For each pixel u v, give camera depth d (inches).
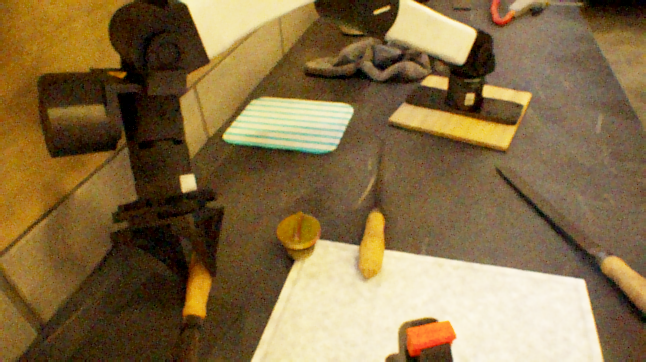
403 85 35.25
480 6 50.21
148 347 17.58
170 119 16.51
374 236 20.18
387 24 20.36
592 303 18.21
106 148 15.71
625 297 18.35
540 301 18.22
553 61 37.29
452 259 20.52
